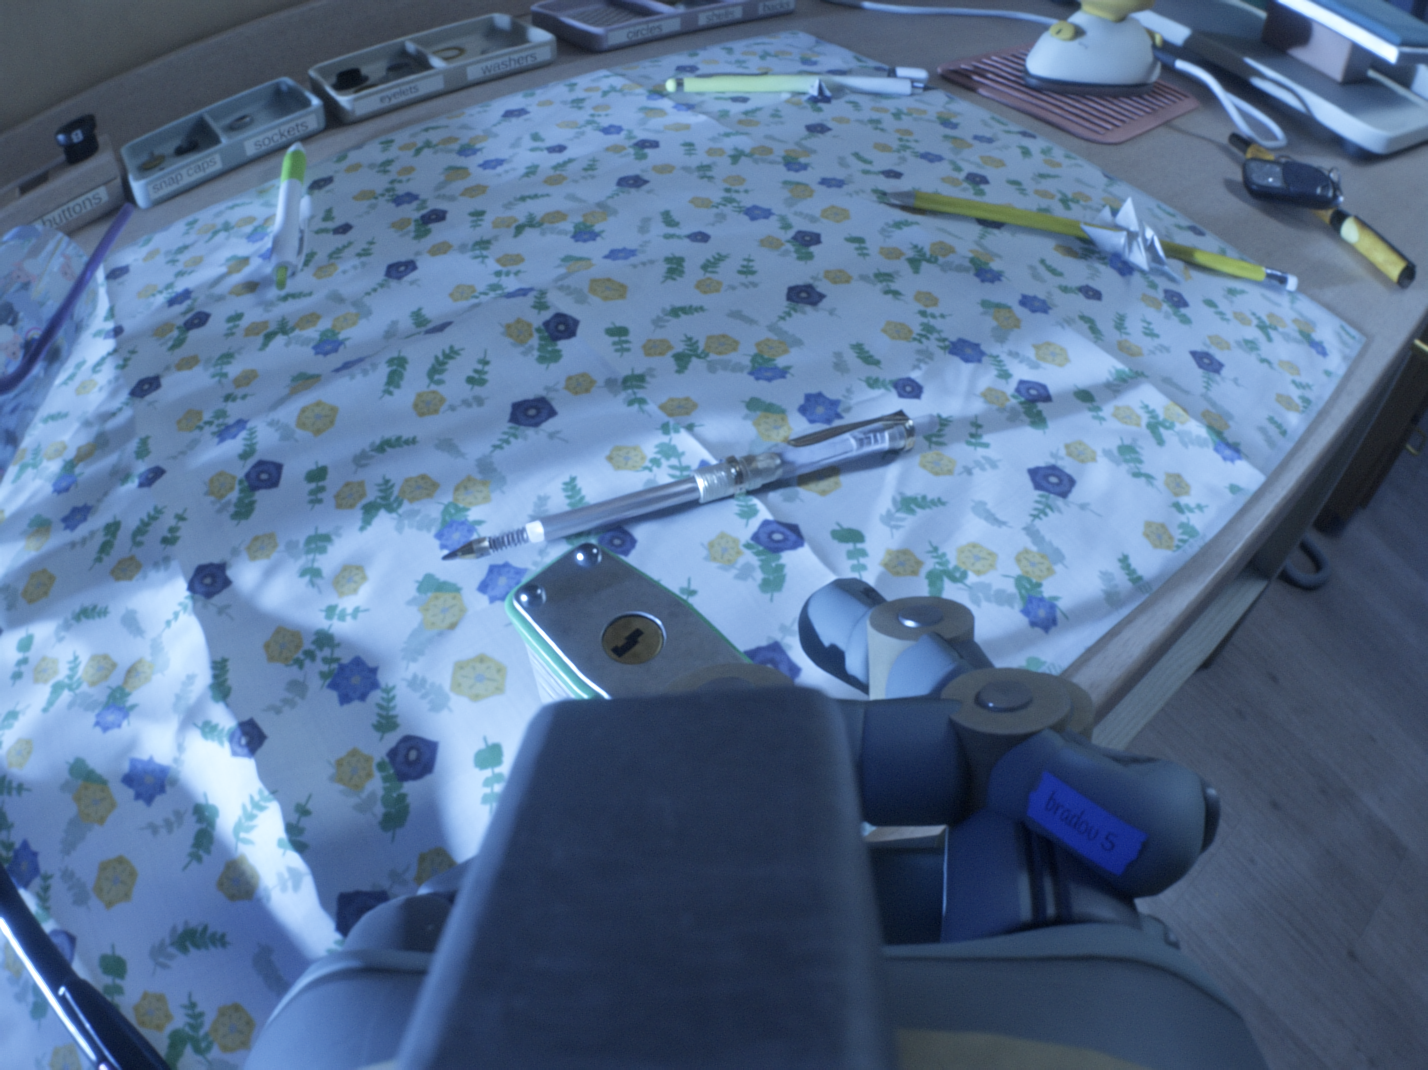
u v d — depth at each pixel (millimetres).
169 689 187
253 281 307
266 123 410
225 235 333
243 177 374
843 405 261
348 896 160
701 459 244
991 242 328
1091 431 258
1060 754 78
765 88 417
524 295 285
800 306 293
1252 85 539
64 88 366
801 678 201
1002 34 531
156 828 168
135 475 235
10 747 171
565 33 474
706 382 265
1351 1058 818
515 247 316
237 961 151
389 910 64
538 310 281
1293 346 298
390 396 256
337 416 250
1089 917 66
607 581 142
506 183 350
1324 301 327
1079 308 301
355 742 187
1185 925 978
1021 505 237
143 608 207
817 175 357
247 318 291
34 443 250
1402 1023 834
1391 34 391
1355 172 449
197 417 256
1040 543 229
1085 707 98
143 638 201
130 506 227
